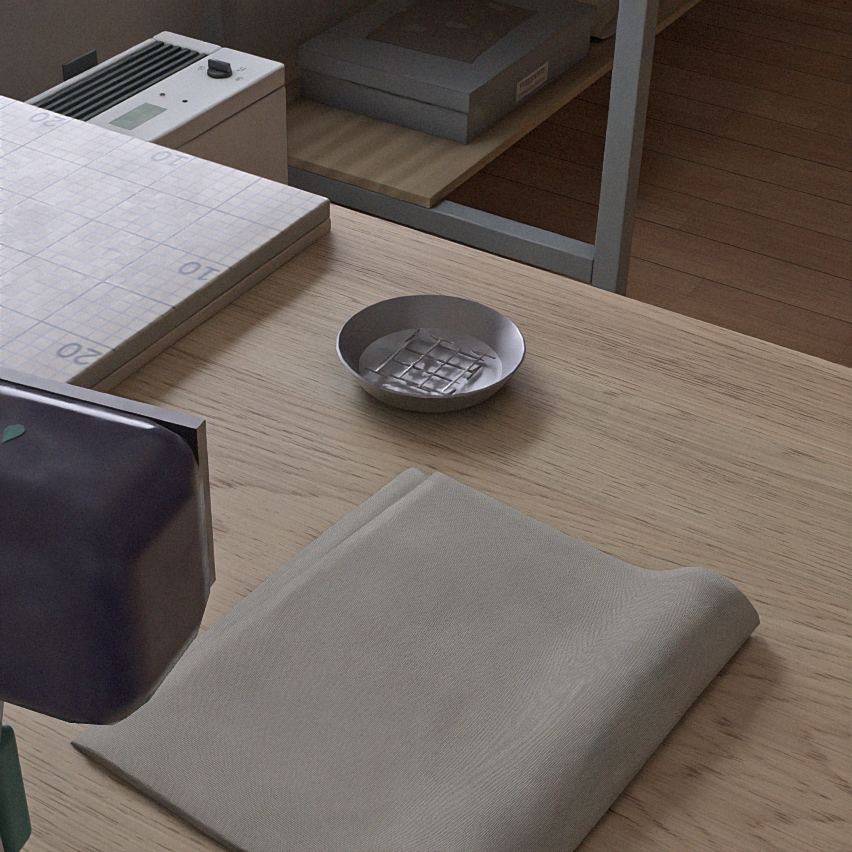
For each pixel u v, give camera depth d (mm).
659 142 3056
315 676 668
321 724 647
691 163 2988
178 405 831
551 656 679
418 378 851
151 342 858
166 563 331
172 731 640
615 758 623
